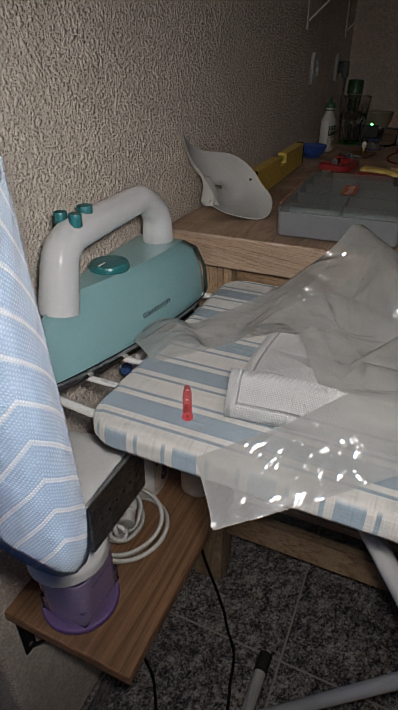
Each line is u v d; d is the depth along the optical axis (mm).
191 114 797
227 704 970
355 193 759
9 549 240
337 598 1169
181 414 393
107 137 610
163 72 693
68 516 216
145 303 506
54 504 207
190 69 761
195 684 1008
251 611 1142
